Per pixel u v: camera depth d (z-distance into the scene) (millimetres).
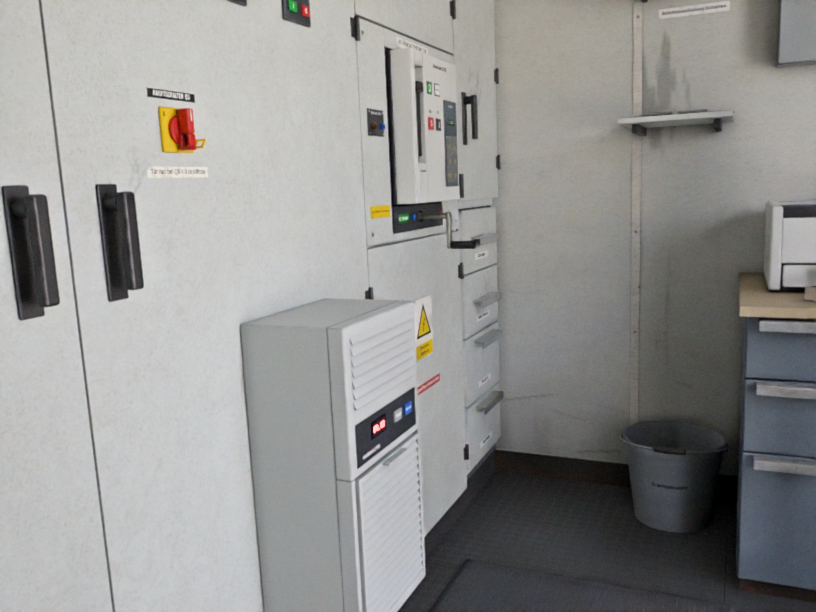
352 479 1186
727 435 2350
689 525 2171
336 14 1483
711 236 2267
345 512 1199
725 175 2222
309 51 1395
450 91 1912
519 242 2520
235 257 1209
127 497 1008
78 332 930
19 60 836
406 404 1360
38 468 876
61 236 896
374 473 1245
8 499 841
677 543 2116
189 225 1105
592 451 2543
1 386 828
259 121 1257
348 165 1548
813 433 1695
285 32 1320
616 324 2433
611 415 2493
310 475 1215
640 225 2345
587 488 2519
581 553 2083
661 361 2394
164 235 1057
